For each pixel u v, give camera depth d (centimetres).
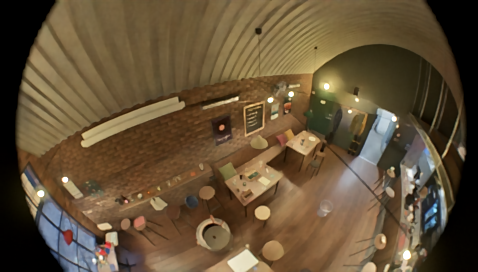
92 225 109.6
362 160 348.4
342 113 388.7
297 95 409.7
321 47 243.6
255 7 97.0
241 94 267.0
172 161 223.9
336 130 420.7
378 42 180.0
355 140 358.9
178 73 152.8
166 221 231.8
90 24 27.3
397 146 226.9
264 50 192.0
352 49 272.0
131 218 191.9
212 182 313.3
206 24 99.4
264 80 291.6
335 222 201.8
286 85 350.6
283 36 168.9
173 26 86.0
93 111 100.3
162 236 182.7
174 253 167.5
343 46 255.8
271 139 391.9
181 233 211.4
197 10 80.2
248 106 289.2
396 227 82.6
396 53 150.9
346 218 200.3
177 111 198.5
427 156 147.1
